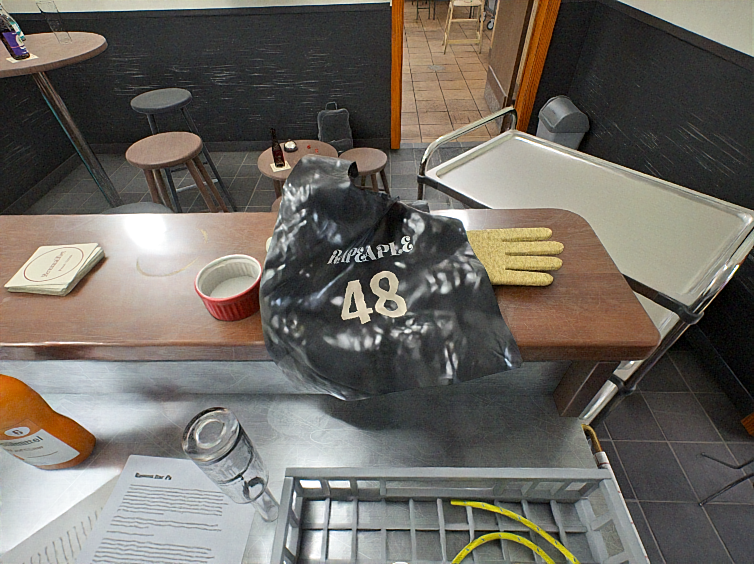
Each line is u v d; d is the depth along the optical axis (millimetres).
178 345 492
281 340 479
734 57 1534
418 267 531
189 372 611
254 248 623
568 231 626
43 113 2895
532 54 2788
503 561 469
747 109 1485
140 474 568
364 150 2275
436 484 545
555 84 2874
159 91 2269
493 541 495
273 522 518
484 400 633
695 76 1728
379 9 2564
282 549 414
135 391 660
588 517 492
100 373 619
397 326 485
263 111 3065
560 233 624
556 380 603
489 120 1322
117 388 653
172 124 3159
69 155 3122
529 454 570
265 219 680
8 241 658
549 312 506
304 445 591
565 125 2500
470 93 4117
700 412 1527
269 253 475
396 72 2824
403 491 520
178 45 2750
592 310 506
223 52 2774
